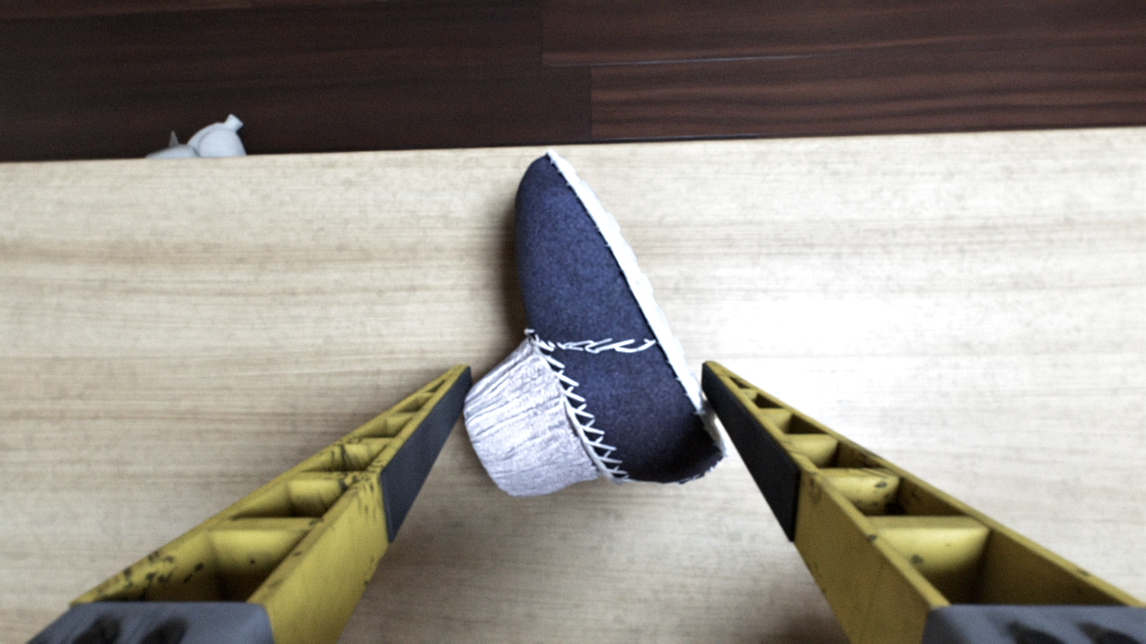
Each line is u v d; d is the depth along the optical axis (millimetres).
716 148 200
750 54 955
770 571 184
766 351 192
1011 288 189
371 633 188
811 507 89
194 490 197
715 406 150
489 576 188
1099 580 62
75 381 204
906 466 185
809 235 195
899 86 935
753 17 962
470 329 198
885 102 933
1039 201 192
